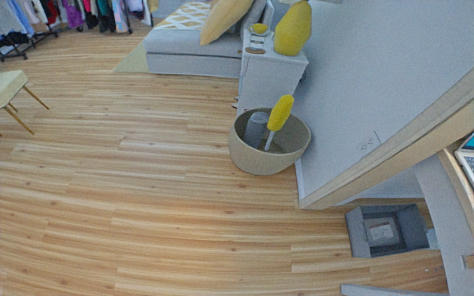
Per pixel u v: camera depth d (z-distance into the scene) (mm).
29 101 1415
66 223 912
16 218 869
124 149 1234
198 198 1101
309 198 1016
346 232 1055
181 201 1079
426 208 1191
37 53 1942
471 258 337
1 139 1156
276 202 1133
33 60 1834
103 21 2028
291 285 861
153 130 1349
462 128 382
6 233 807
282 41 900
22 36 1744
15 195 945
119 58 1899
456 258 399
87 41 2157
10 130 1214
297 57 983
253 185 1184
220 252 938
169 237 955
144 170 1164
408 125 464
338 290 851
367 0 594
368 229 1033
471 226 370
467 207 394
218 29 1231
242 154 1024
